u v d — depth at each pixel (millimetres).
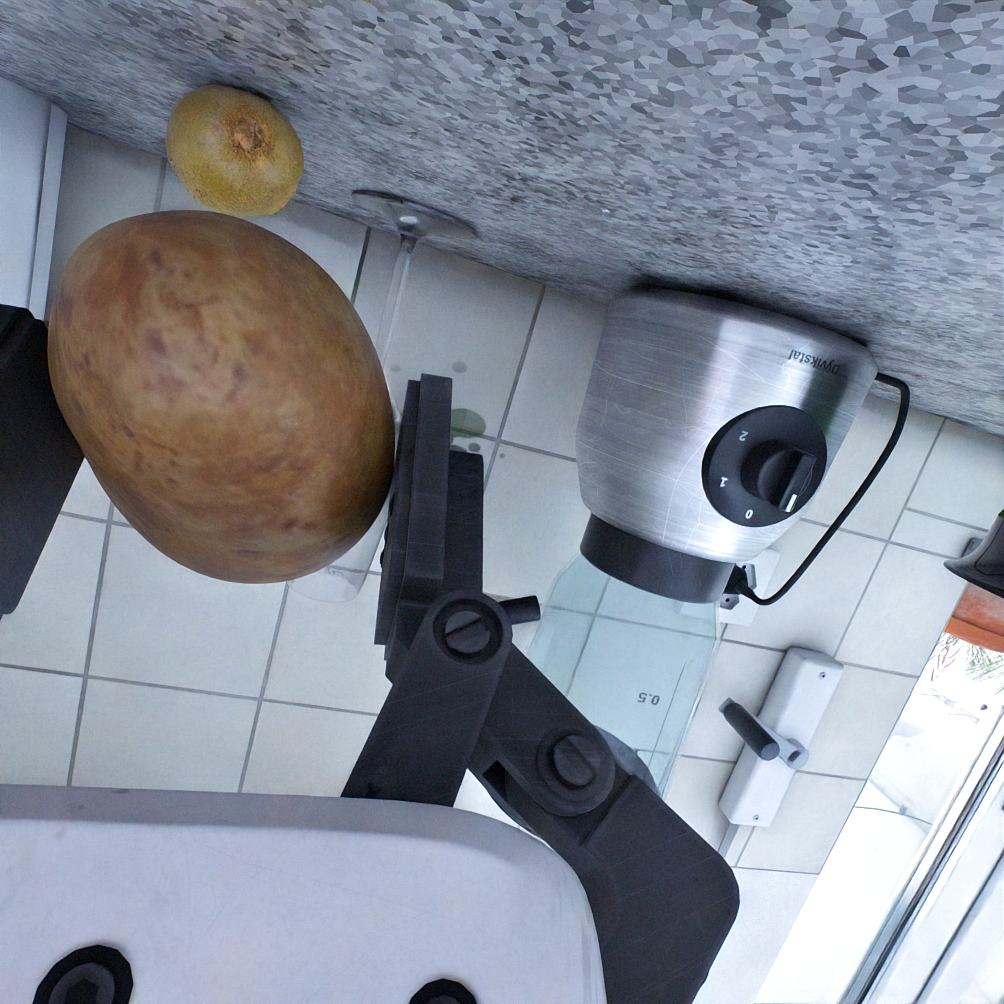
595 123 174
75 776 604
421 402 102
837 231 202
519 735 84
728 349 344
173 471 81
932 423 668
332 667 621
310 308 83
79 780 606
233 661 600
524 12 129
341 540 102
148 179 475
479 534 100
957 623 818
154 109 318
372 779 72
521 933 56
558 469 604
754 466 345
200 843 53
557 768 81
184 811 55
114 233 79
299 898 53
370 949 52
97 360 76
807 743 723
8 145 361
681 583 407
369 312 531
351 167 317
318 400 83
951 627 822
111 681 584
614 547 418
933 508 701
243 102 230
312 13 158
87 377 78
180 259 74
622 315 389
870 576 713
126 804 55
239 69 217
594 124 174
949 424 672
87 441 86
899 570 718
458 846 58
